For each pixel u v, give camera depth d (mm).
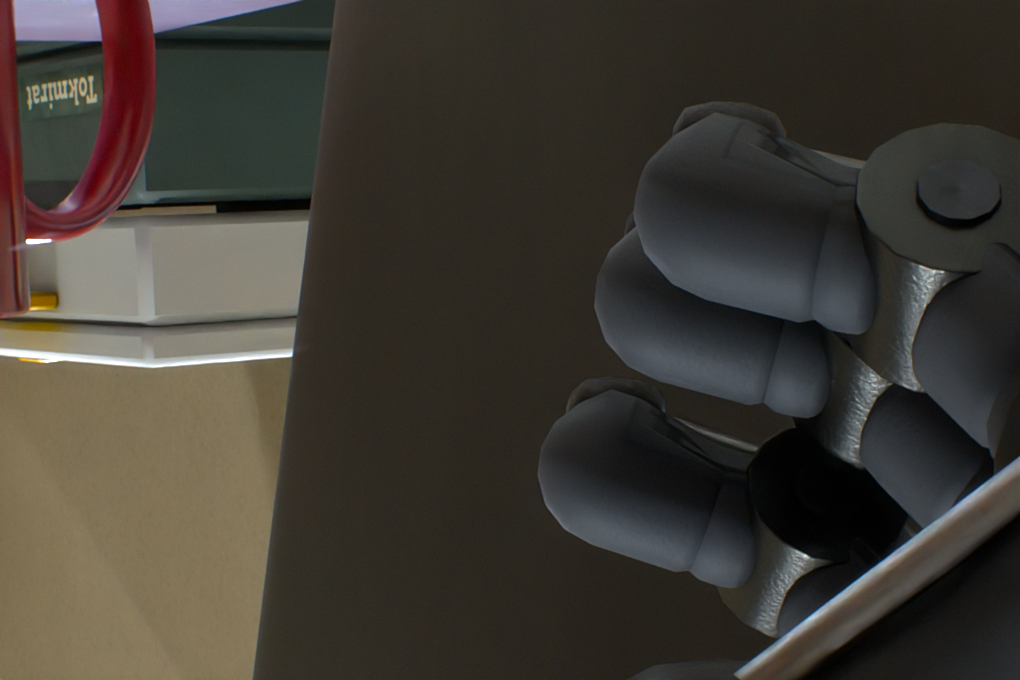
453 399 259
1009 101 230
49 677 1736
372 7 280
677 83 241
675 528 155
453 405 259
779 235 132
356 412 274
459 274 259
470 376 257
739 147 134
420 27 269
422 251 265
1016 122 230
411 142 268
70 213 433
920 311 130
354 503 273
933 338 128
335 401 280
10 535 1782
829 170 135
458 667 256
